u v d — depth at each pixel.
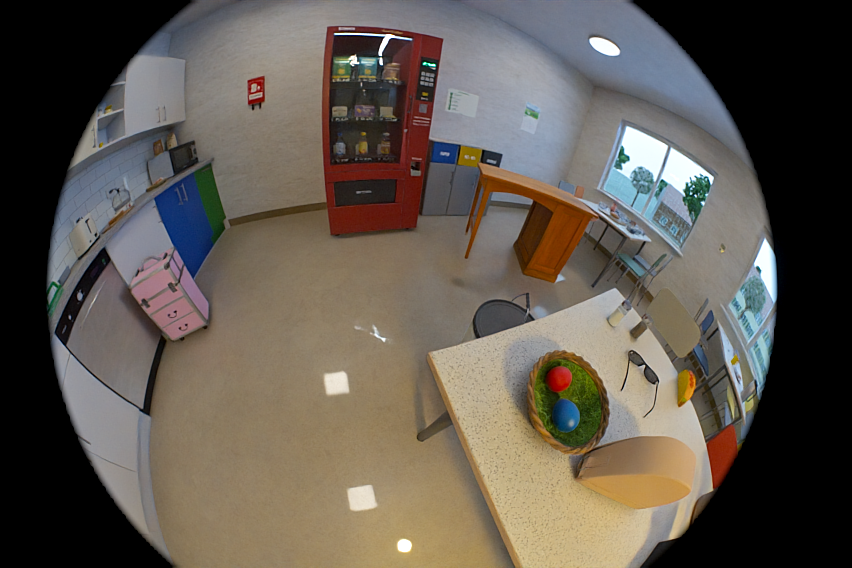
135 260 0.545
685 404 0.212
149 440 0.356
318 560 0.322
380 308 1.351
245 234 1.845
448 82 1.598
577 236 1.418
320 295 1.369
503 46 1.244
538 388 0.288
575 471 0.191
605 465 0.143
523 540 0.124
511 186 1.318
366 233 1.994
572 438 0.203
